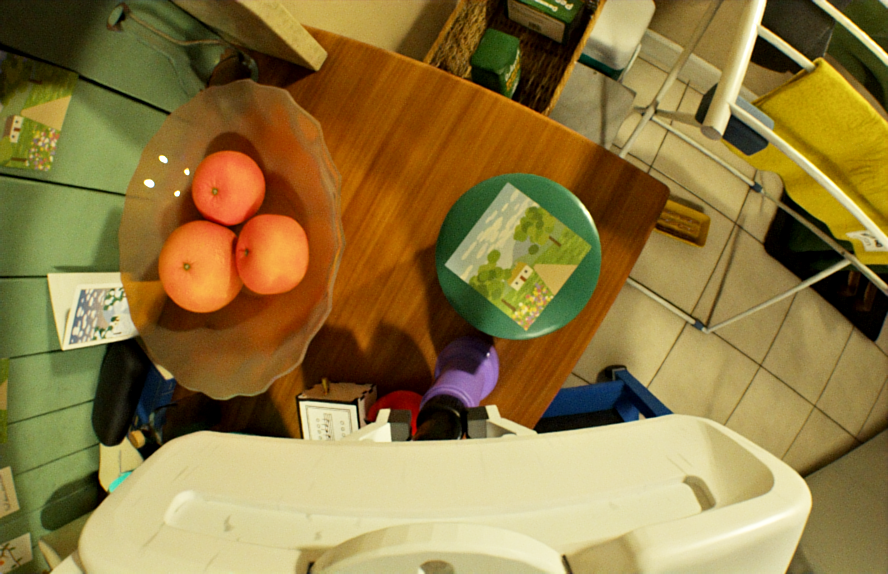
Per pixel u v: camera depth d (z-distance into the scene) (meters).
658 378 1.041
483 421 0.148
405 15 0.605
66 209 0.243
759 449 0.075
